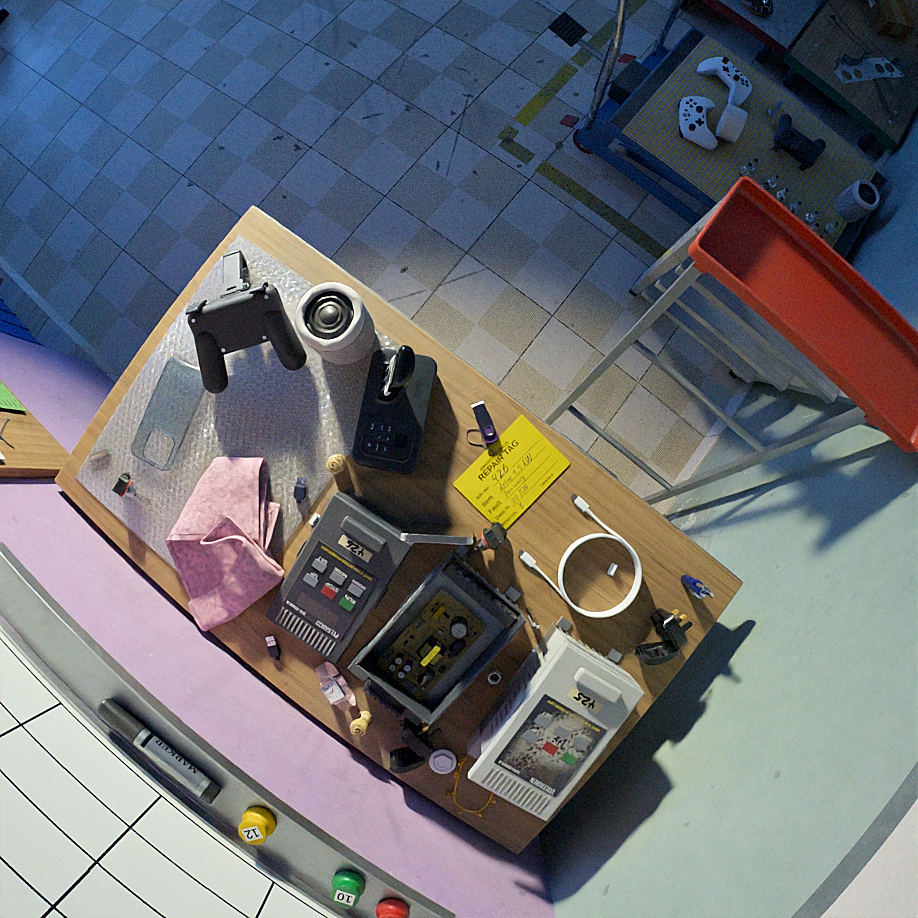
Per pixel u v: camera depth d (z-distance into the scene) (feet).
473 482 2.468
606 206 5.203
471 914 1.838
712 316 3.627
